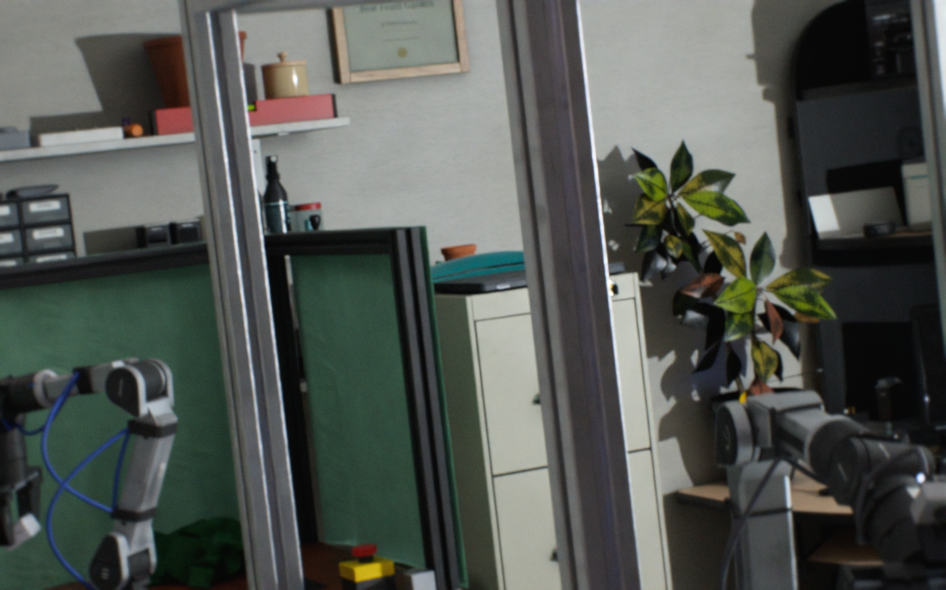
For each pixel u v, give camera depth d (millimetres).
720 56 5222
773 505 2125
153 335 3991
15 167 4545
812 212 5234
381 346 3706
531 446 4266
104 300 3964
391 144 4882
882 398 5170
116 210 4631
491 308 4228
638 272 5140
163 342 3996
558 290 1384
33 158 4392
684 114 5184
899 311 5337
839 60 5259
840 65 5260
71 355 3925
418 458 3463
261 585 1987
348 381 3840
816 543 5346
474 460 4270
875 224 5030
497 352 4234
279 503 1992
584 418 1392
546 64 1379
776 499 2125
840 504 1830
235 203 1980
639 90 5135
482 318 4221
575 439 1390
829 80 5248
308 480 4059
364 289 3730
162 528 4008
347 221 4842
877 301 5311
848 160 5273
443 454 3453
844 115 5267
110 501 3969
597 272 1395
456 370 4294
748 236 5259
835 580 5200
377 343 3718
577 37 1388
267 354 1985
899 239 4960
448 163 4939
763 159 5274
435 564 3450
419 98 4909
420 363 3445
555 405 1411
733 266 4980
